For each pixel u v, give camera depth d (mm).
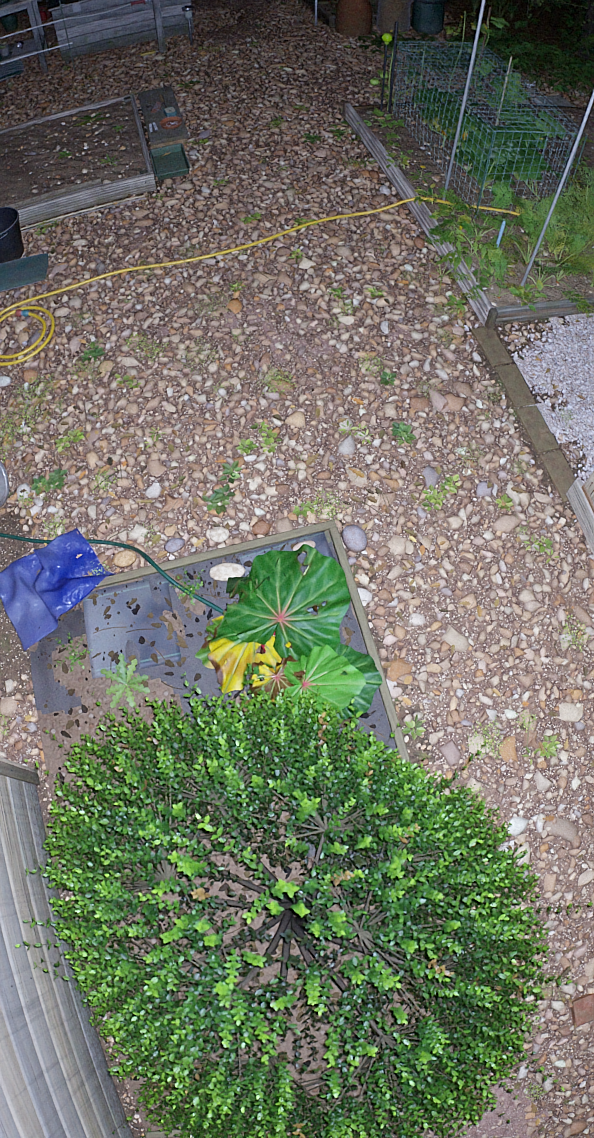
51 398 2651
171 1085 1163
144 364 2705
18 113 3805
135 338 2744
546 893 1831
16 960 1366
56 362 2732
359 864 1367
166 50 4125
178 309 2832
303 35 4201
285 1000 1062
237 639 1992
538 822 1930
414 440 2523
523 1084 1561
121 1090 1591
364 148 3366
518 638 2194
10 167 3306
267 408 2594
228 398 2618
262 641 1919
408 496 2425
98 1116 1349
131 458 2490
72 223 3105
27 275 2909
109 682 2081
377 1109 1544
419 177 3098
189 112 3620
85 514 2424
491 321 2678
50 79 4002
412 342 2725
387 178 3226
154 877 1314
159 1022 1075
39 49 3850
